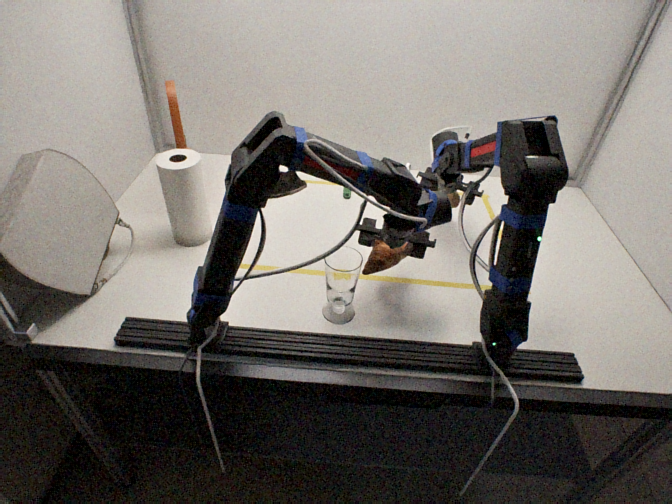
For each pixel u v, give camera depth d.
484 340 0.779
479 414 1.344
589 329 0.936
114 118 1.153
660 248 1.047
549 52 1.186
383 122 1.350
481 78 1.244
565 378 0.821
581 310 0.981
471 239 1.167
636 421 1.609
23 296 0.864
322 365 0.821
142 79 1.269
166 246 1.063
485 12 1.131
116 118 1.163
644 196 1.118
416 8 1.134
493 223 0.737
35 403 1.121
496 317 0.750
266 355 0.821
